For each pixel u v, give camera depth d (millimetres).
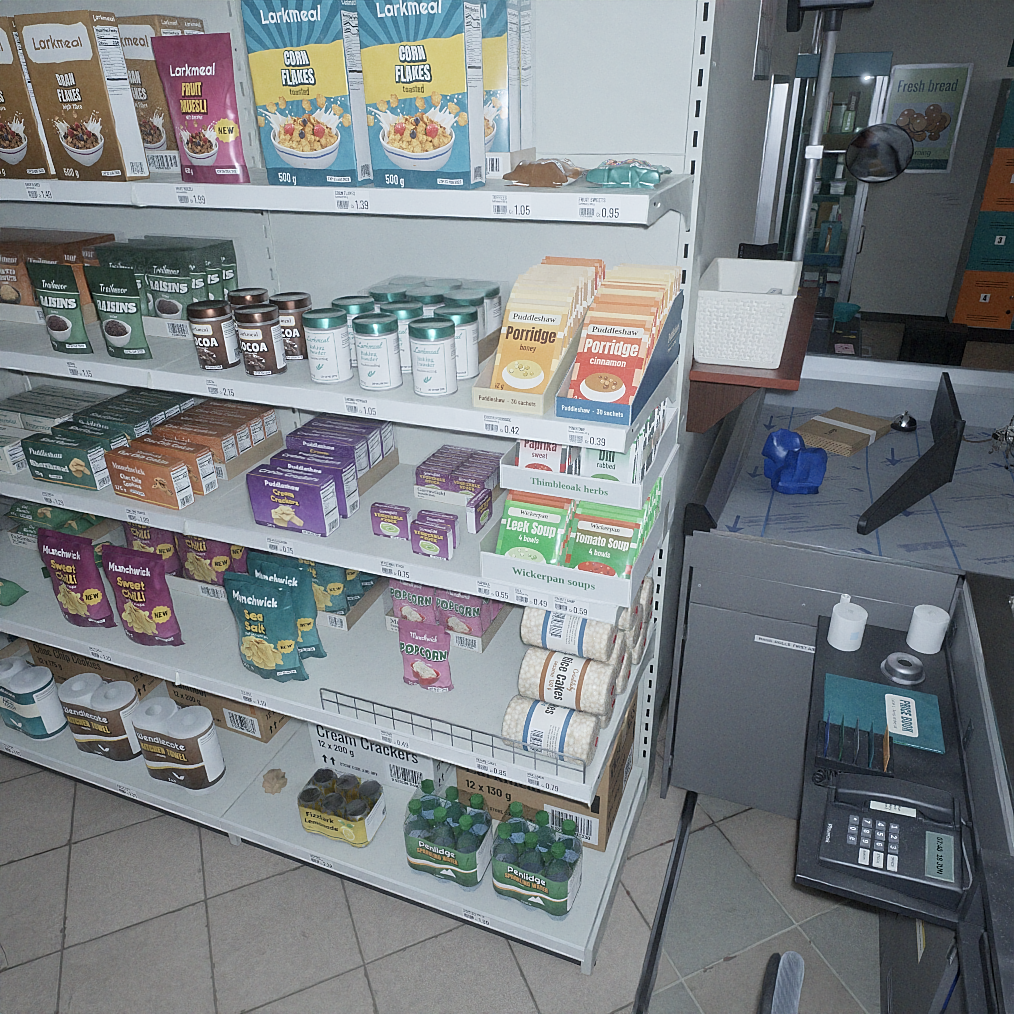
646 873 2065
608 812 1912
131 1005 1791
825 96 2512
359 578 2014
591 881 1890
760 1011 1065
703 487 1921
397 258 1786
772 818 2211
